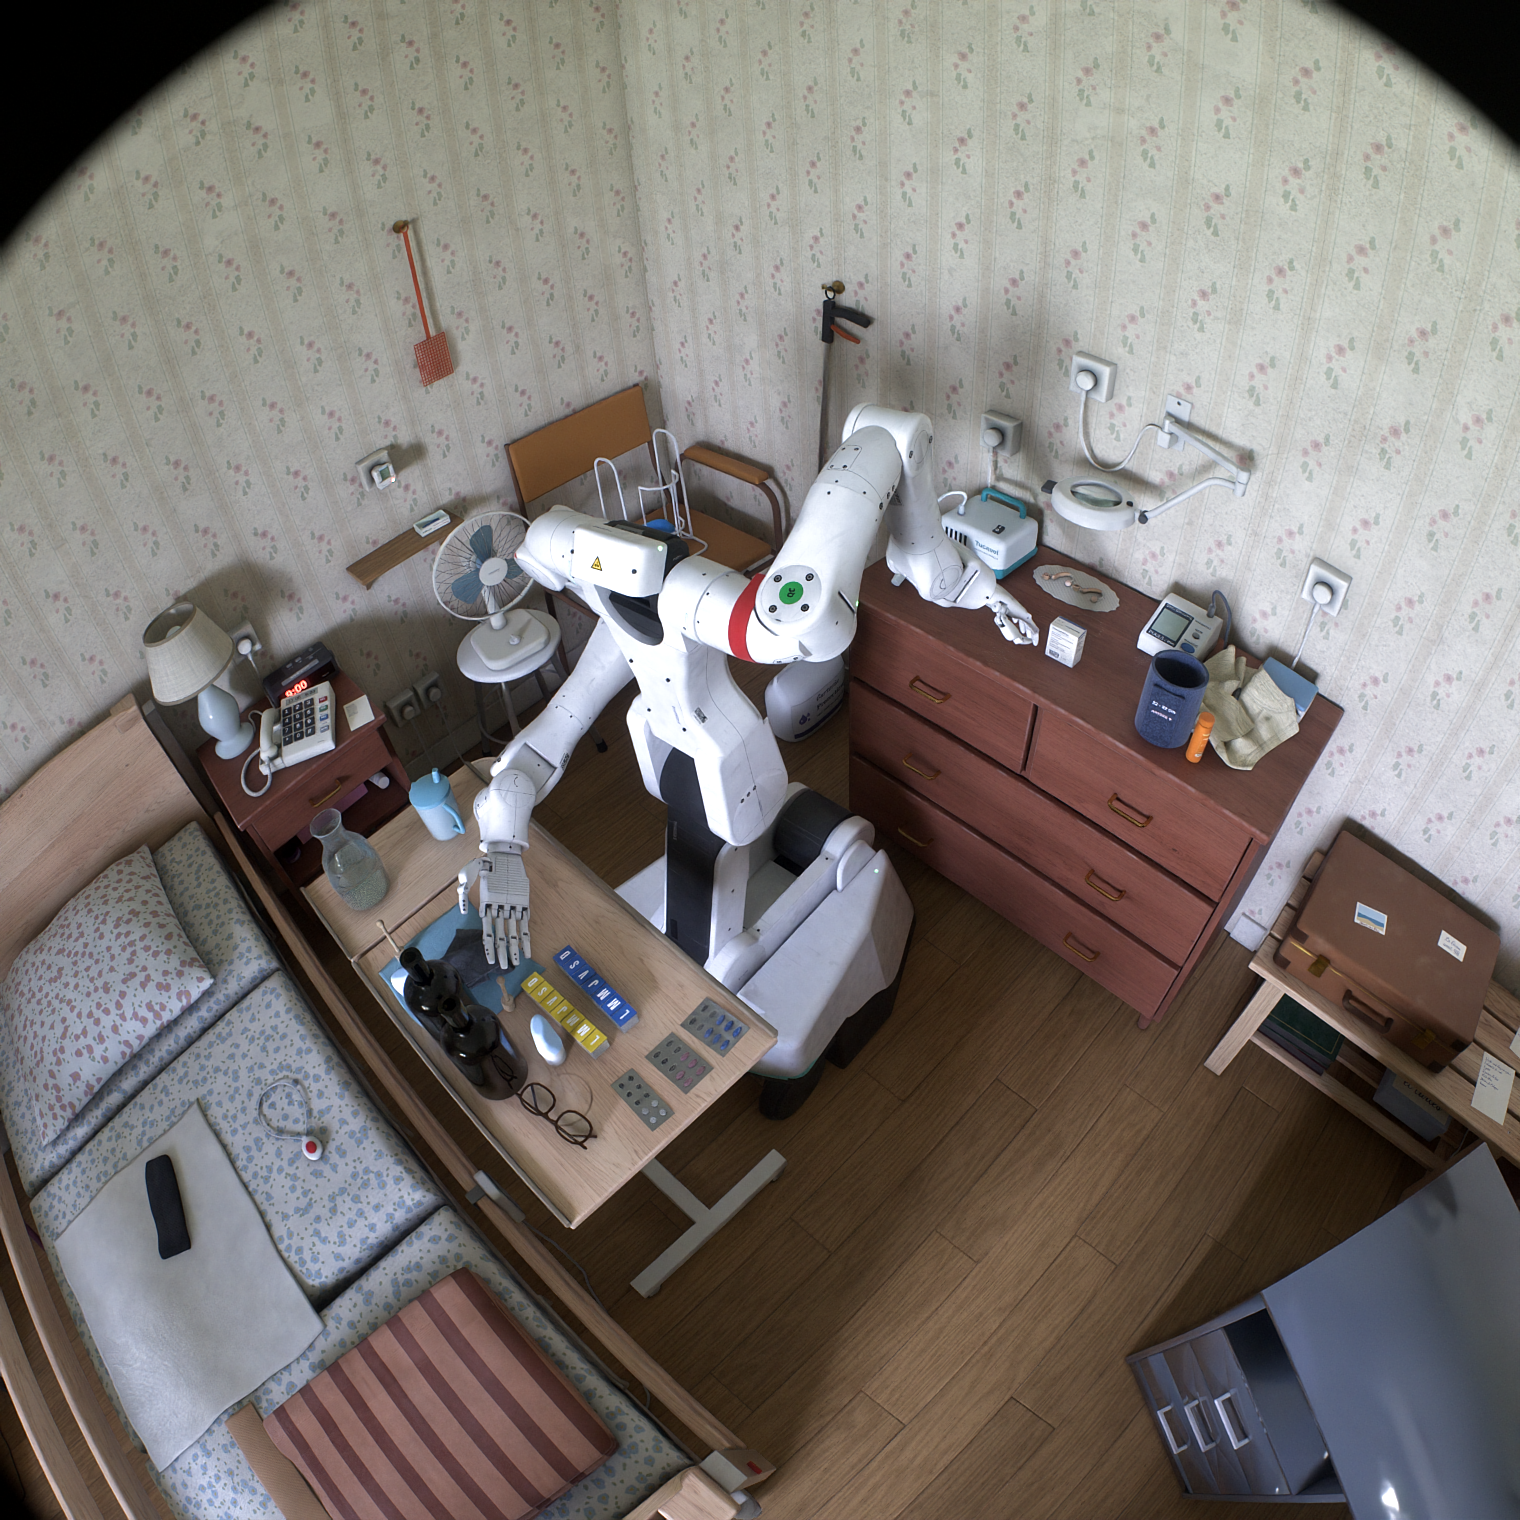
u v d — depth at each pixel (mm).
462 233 1691
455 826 1514
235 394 1530
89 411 1258
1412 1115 1689
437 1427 1052
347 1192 1354
